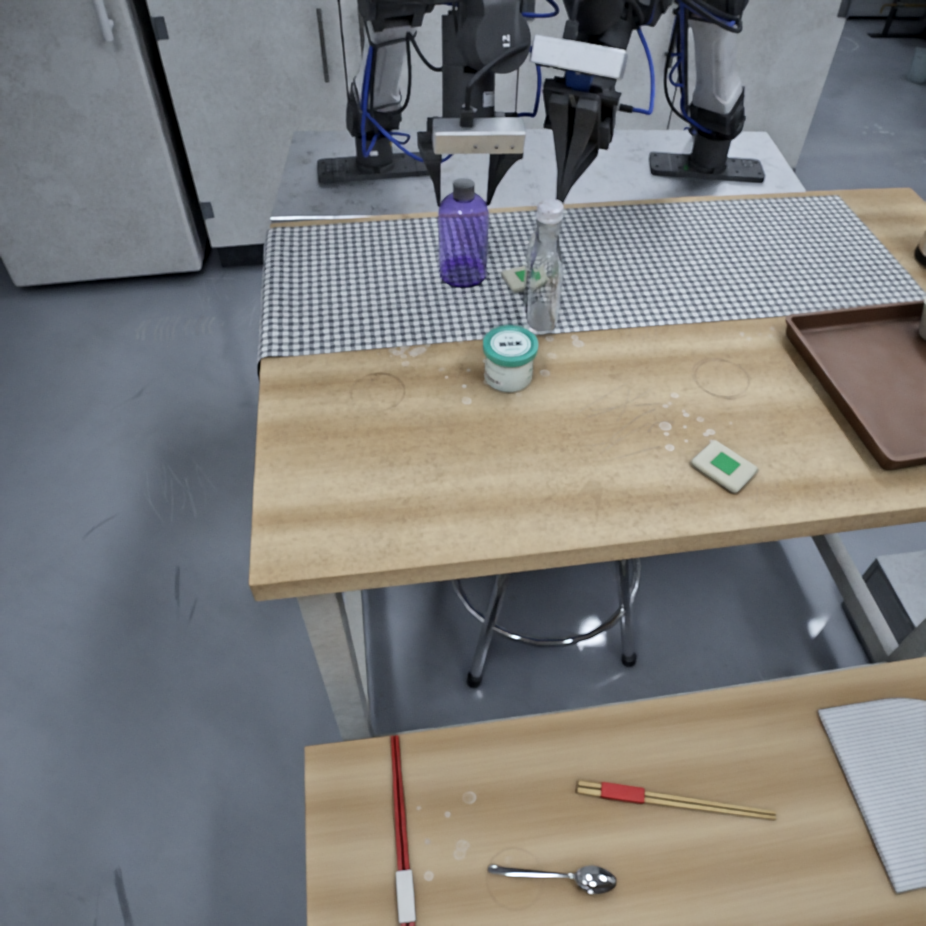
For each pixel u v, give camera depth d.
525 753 0.887
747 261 1.004
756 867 0.804
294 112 1.868
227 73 1.772
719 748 0.892
